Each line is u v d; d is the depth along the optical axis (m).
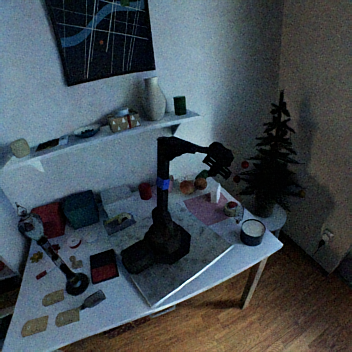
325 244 1.143
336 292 1.119
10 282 0.950
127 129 0.839
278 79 1.213
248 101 1.204
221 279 0.654
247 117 1.262
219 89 1.083
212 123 1.176
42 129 0.807
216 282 0.647
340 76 0.831
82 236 0.880
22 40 0.613
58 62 0.707
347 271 1.150
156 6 0.745
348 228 1.010
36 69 0.682
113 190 1.035
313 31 0.870
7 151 0.774
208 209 0.977
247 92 1.167
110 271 0.699
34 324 0.527
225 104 1.148
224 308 1.171
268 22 0.979
